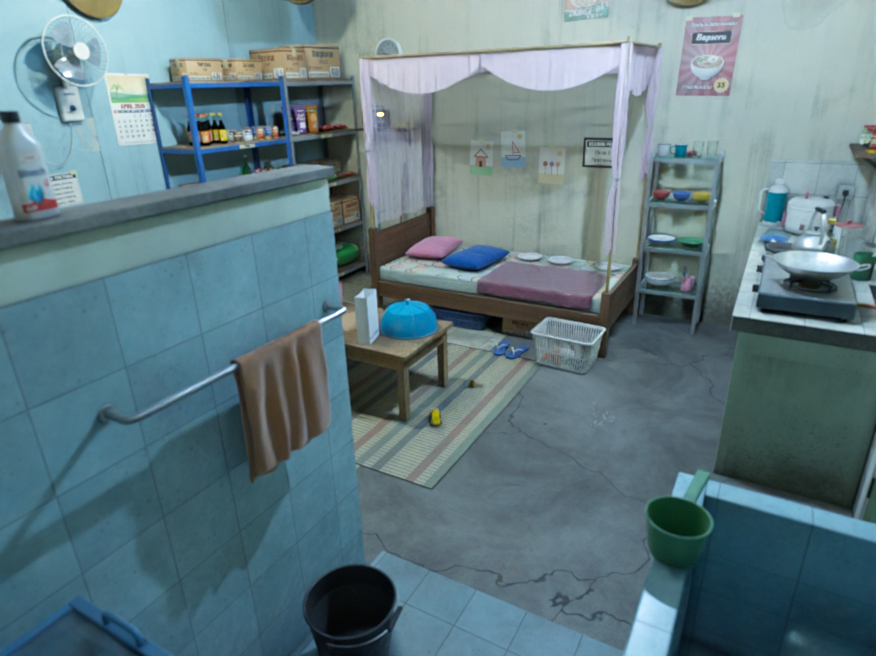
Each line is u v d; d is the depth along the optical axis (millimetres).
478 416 3314
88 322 1171
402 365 3152
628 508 2573
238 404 1559
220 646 1652
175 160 4317
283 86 4564
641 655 1053
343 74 5332
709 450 2954
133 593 1370
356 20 5083
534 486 2731
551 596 2145
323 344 1828
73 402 1171
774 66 3735
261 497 1697
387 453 3011
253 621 1758
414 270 4588
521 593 2162
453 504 2631
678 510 1308
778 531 1392
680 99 4060
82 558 1244
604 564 2280
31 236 1043
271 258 1575
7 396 1064
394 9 4875
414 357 3243
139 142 4049
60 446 1163
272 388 1537
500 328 4502
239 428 1576
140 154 4074
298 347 1601
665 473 2793
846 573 1346
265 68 4661
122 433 1277
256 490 1674
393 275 4661
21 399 1085
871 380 2323
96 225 1140
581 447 3011
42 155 1079
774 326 2432
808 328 2372
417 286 4552
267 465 1561
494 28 4523
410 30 4868
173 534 1443
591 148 4455
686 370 3768
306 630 2005
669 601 1160
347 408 1998
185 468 1441
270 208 1550
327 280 1793
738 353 2540
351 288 5503
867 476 2302
